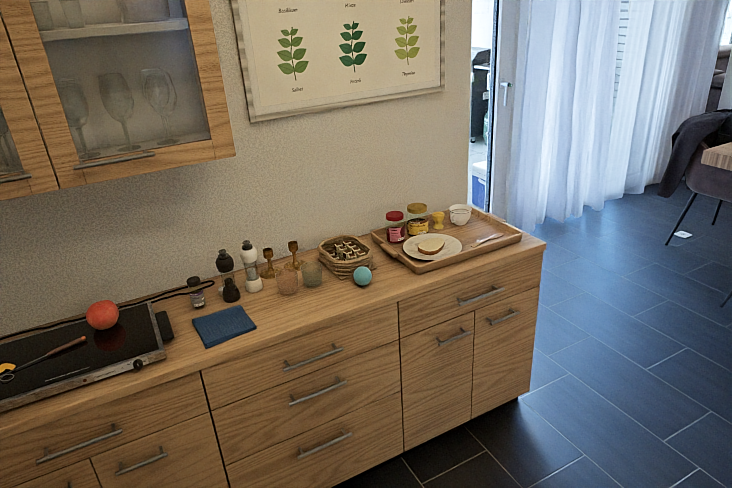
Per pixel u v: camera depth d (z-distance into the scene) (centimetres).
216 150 135.2
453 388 193.4
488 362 197.7
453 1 185.4
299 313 155.4
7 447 122.5
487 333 191.1
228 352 141.0
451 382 191.6
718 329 263.8
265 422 156.8
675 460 195.2
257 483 164.3
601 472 192.4
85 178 123.1
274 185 178.7
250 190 175.3
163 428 140.8
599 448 202.1
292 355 152.4
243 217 177.6
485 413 220.0
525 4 323.4
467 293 178.1
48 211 148.9
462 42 193.3
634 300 291.2
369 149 191.2
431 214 207.6
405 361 175.9
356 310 156.8
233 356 142.2
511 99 349.4
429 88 191.5
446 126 203.8
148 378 132.7
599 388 231.3
